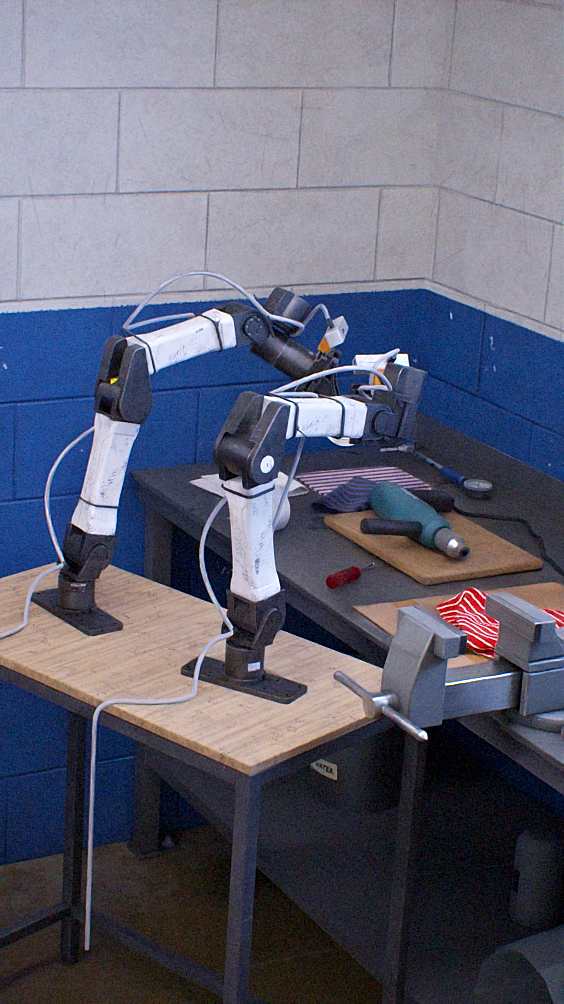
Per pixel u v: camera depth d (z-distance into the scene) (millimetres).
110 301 4028
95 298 4010
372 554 3743
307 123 4126
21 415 4007
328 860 3888
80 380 4048
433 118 4271
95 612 3412
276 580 3140
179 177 4021
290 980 3938
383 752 4025
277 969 3974
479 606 3431
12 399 3987
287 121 4102
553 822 4101
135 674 3196
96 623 3365
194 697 3125
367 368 3115
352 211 4242
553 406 4027
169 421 4177
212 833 4500
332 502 3987
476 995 3460
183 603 3506
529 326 4070
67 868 3881
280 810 4076
